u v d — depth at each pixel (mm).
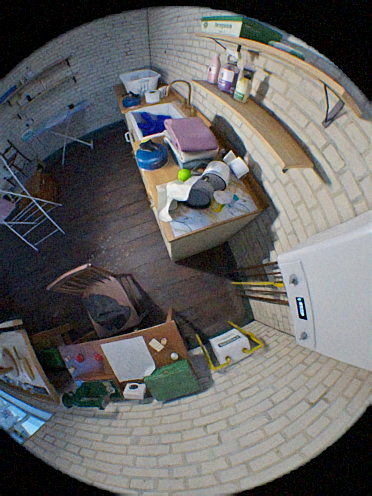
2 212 775
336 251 220
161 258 1658
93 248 1663
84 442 226
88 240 1679
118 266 1633
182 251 1190
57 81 607
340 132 164
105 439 296
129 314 1114
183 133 665
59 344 1222
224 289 1610
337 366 276
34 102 672
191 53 425
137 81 790
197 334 1492
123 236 1694
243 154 772
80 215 1736
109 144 1974
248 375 661
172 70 770
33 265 1600
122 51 599
